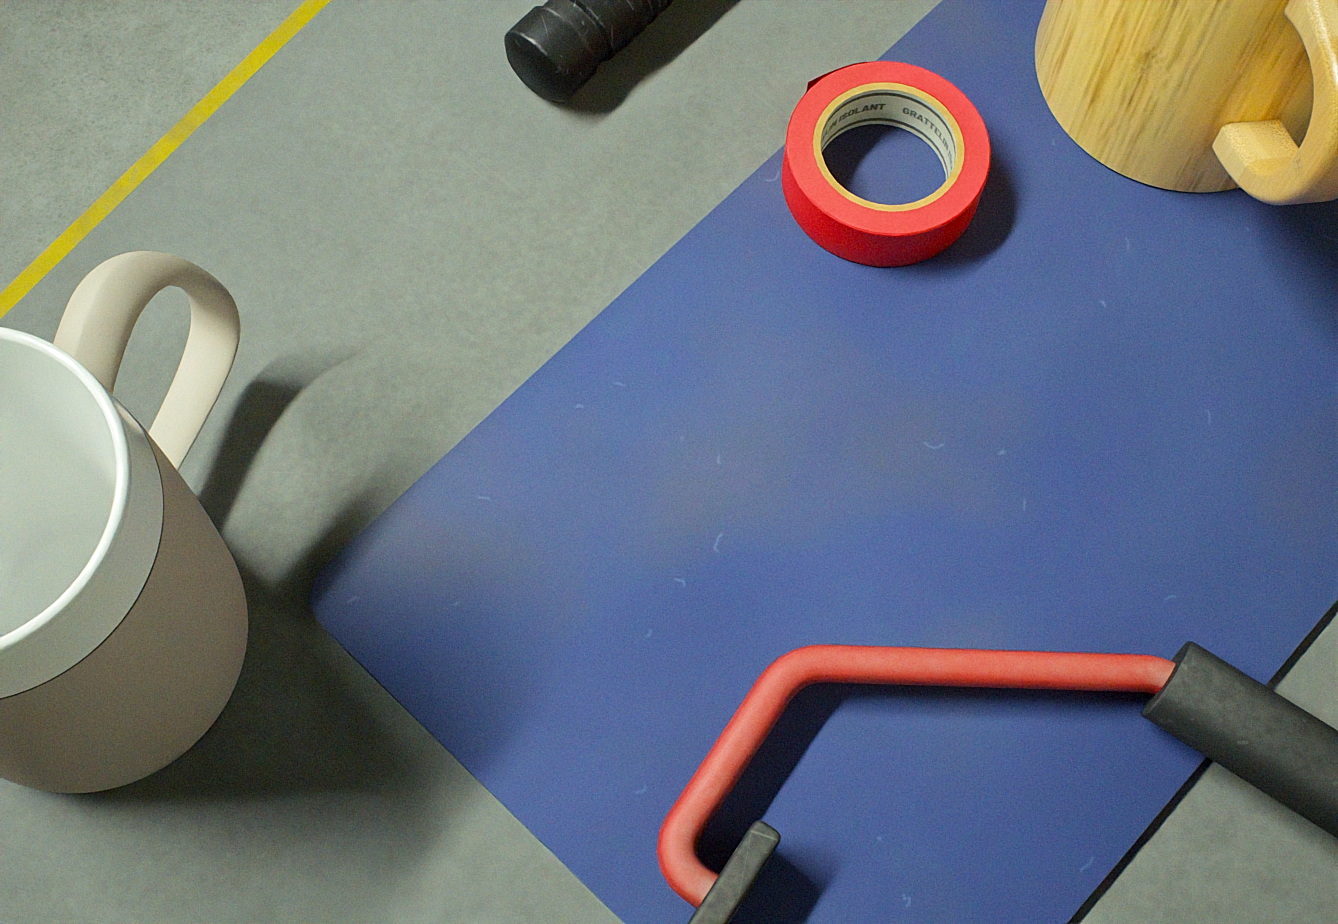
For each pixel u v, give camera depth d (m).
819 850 0.444
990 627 0.467
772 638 0.465
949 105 0.507
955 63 0.535
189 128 1.554
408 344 0.501
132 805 0.450
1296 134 0.501
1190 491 0.483
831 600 0.469
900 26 0.545
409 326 0.503
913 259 0.505
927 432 0.488
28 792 0.450
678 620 0.466
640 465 0.483
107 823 0.448
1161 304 0.505
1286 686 0.466
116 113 1.560
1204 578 0.473
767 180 0.518
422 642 0.463
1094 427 0.490
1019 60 0.536
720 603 0.468
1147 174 0.514
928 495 0.481
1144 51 0.471
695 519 0.477
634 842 0.444
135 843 0.446
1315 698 0.465
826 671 0.444
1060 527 0.478
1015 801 0.449
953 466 0.484
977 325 0.501
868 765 0.452
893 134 0.525
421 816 0.450
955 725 0.457
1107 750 0.455
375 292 0.507
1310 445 0.489
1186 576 0.473
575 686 0.459
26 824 0.447
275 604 0.471
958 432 0.488
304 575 0.474
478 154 0.525
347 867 0.445
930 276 0.507
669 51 0.540
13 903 0.440
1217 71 0.464
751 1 0.548
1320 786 0.431
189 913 0.440
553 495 0.479
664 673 0.461
